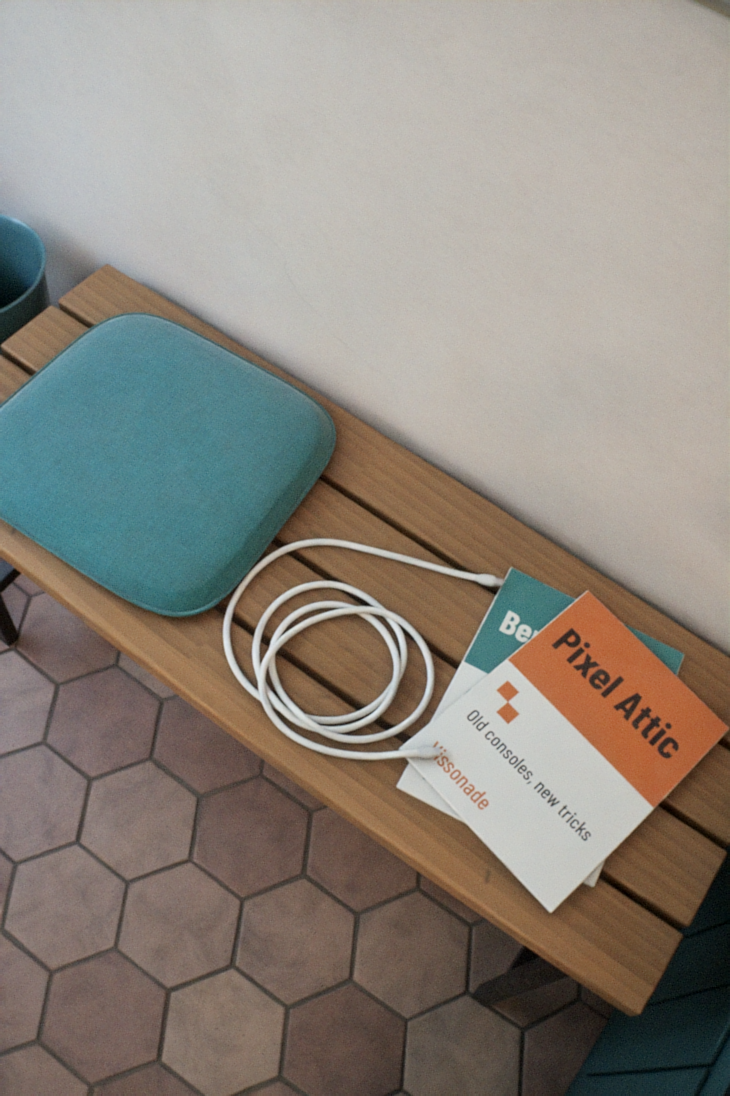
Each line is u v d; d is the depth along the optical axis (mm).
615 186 754
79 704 1401
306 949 1259
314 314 1105
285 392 1113
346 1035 1205
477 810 905
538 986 1012
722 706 999
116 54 985
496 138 789
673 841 918
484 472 1121
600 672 994
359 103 848
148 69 974
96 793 1336
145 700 1416
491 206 845
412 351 1049
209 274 1171
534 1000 1252
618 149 728
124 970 1217
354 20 784
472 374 1017
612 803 922
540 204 812
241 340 1230
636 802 925
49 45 1037
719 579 1002
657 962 855
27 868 1269
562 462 1028
